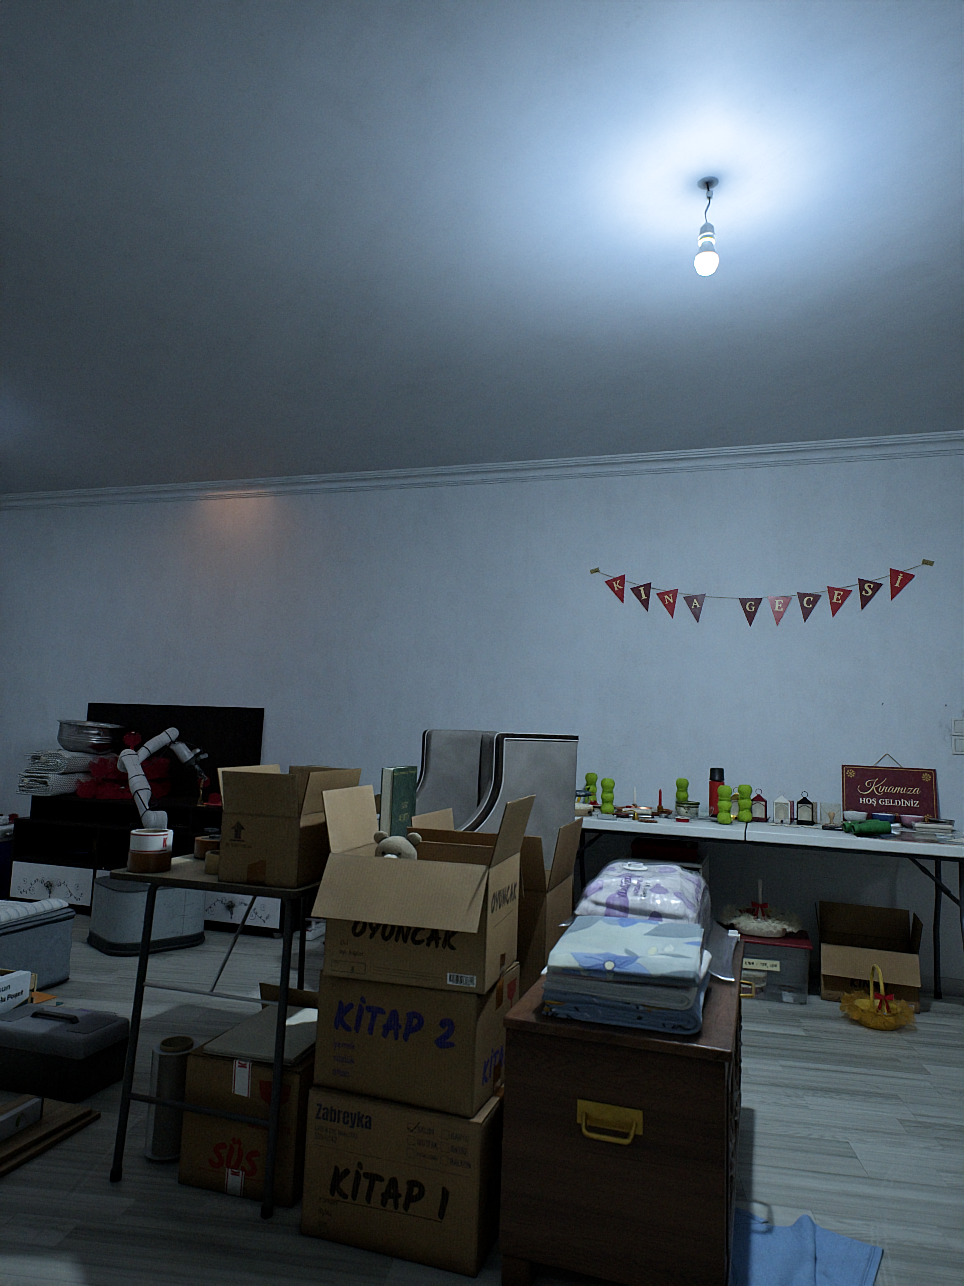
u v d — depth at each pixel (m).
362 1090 1.878
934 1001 3.735
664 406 3.787
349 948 1.897
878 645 4.073
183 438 4.472
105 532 5.605
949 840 3.371
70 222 2.555
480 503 4.791
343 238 2.573
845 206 2.339
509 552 4.707
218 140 2.166
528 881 2.329
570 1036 1.710
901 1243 1.933
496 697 4.647
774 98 1.958
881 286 2.739
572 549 4.595
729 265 2.643
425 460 4.680
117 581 5.535
